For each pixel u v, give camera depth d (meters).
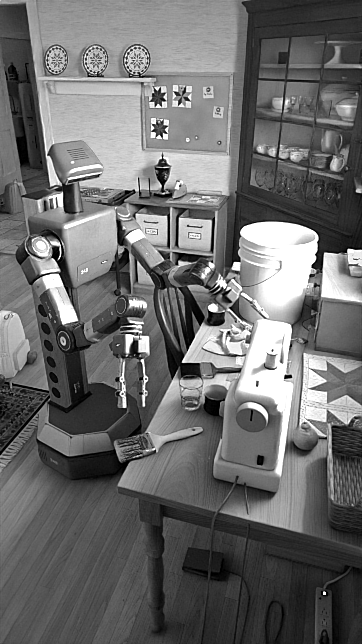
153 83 3.389
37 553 1.811
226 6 3.046
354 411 1.405
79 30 3.382
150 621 1.534
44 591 1.680
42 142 7.937
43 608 1.628
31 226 1.643
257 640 1.541
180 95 3.374
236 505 1.112
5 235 5.187
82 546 1.838
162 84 3.375
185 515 1.234
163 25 3.207
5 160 6.826
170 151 3.585
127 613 1.614
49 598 1.658
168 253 3.946
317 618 1.574
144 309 1.311
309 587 1.699
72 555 1.804
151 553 1.339
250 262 1.777
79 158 1.555
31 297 3.804
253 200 3.264
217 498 1.130
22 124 8.506
